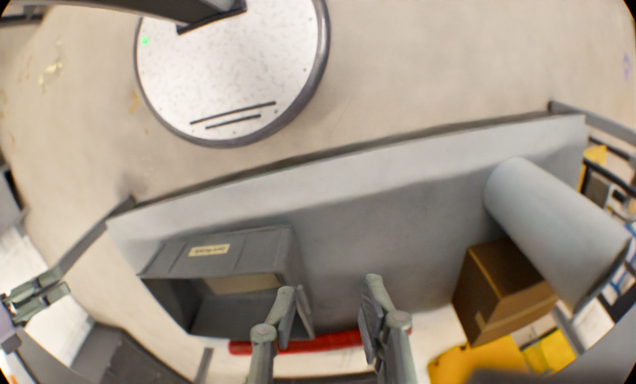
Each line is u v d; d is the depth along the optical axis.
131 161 0.843
